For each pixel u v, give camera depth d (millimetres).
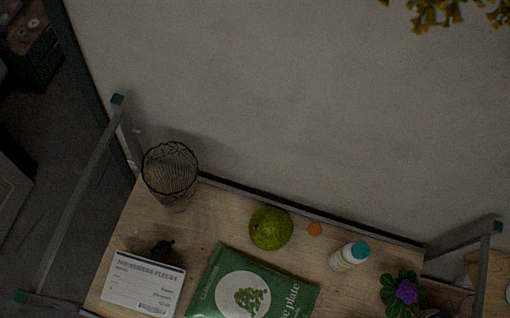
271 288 1062
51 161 2589
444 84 608
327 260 1180
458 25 496
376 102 710
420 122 719
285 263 1161
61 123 2722
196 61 767
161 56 785
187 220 1180
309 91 746
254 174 1183
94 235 2419
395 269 1191
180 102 931
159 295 983
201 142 1096
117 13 697
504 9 241
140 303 967
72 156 2626
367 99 711
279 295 1058
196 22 664
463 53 536
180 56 767
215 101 881
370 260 1195
